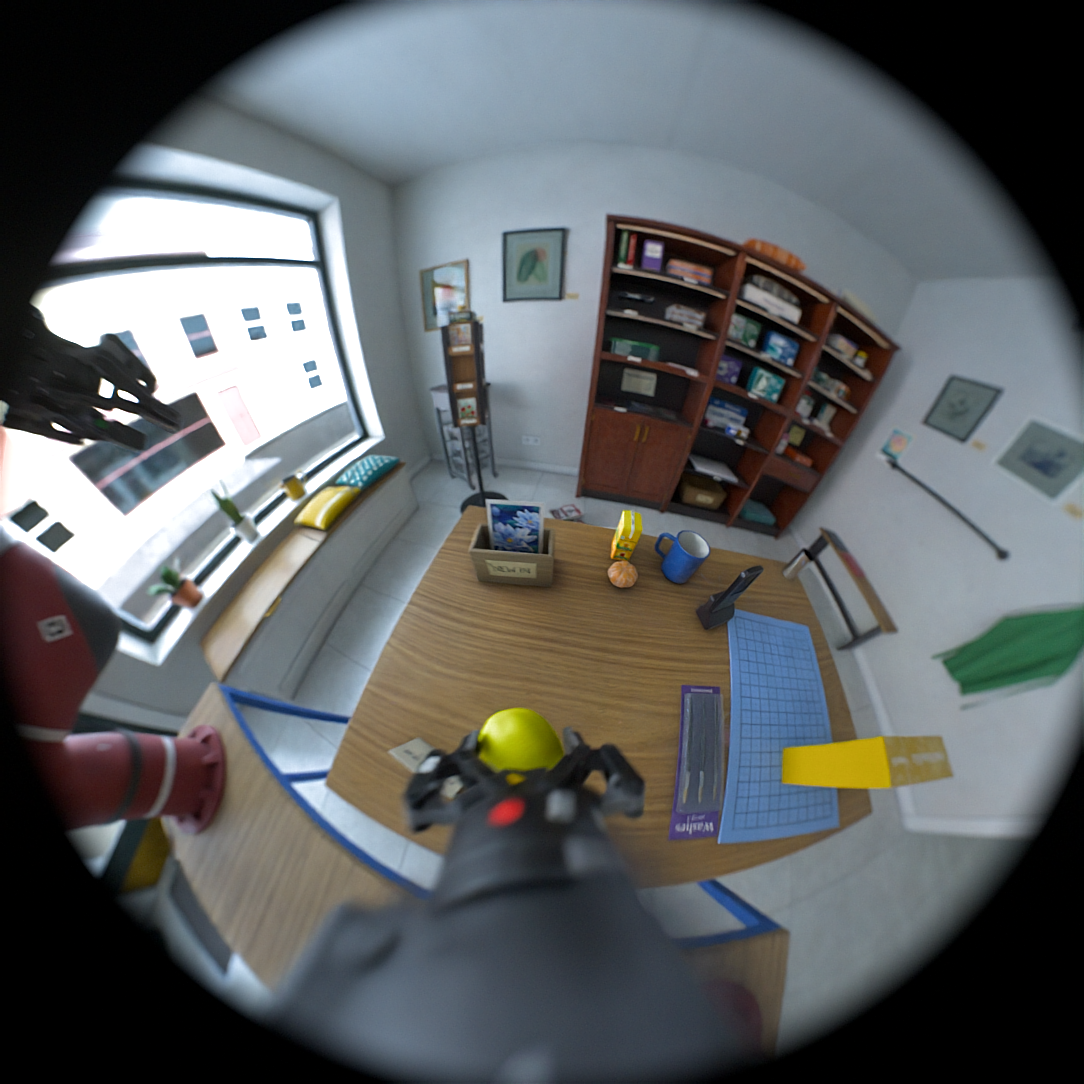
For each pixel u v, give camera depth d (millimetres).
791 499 1540
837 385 812
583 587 459
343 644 921
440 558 488
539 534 438
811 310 587
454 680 314
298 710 357
